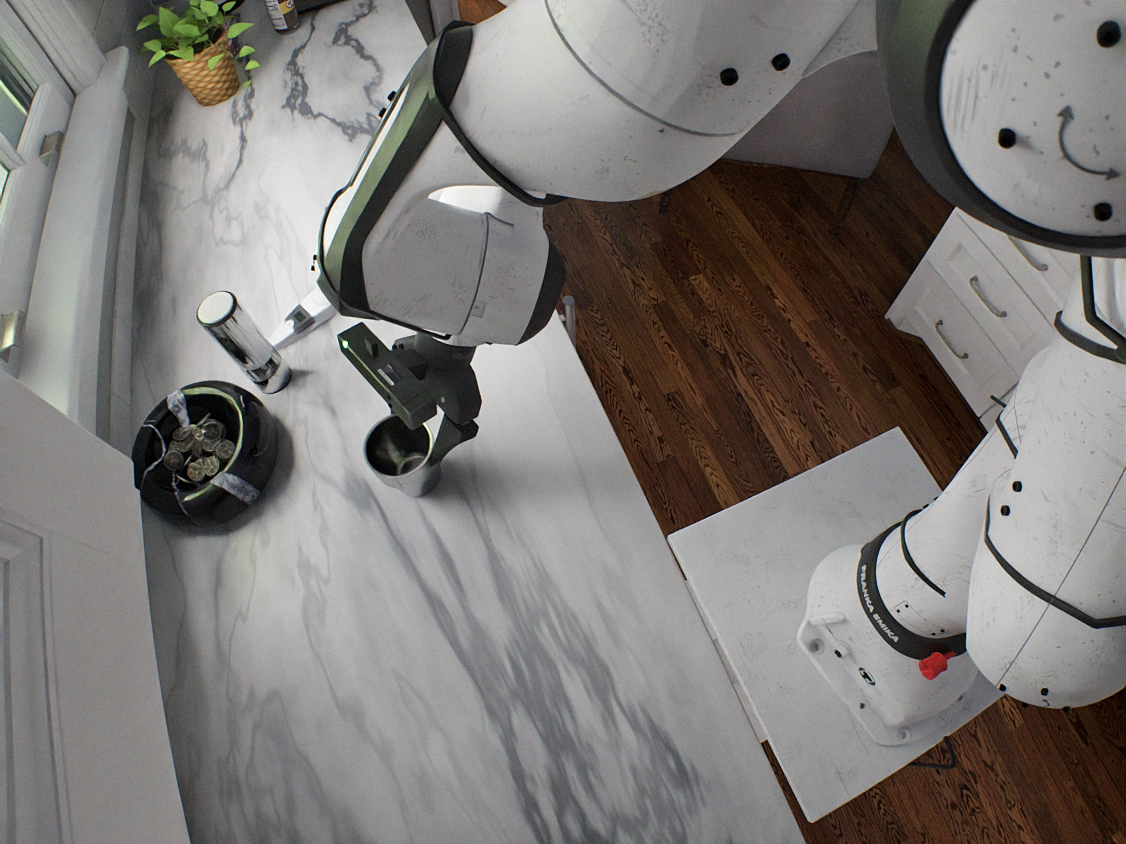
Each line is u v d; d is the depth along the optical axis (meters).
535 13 0.212
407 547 0.694
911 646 0.485
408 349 0.611
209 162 1.042
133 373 0.820
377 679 0.624
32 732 0.142
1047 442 0.255
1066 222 0.113
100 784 0.155
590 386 0.789
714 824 0.548
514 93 0.231
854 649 0.552
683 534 0.668
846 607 0.540
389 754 0.587
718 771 0.573
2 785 0.128
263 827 0.547
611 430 0.759
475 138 0.253
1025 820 1.215
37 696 0.148
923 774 1.298
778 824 0.544
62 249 0.692
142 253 0.937
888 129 1.658
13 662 0.147
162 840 0.170
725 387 1.830
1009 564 0.284
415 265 0.394
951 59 0.103
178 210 0.982
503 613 0.657
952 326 1.638
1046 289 1.272
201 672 0.624
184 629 0.647
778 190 2.231
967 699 0.567
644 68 0.192
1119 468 0.215
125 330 0.837
